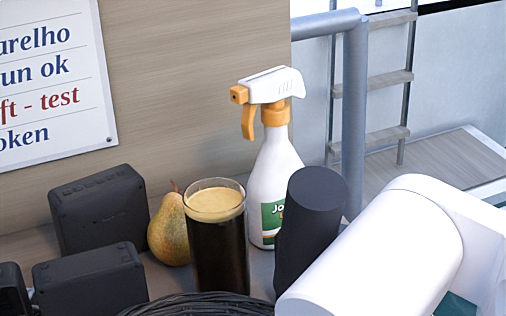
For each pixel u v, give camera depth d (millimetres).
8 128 853
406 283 368
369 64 2571
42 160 891
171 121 948
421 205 399
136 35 872
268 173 832
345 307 348
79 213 808
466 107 2997
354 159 1271
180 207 822
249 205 858
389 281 364
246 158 1024
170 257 829
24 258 882
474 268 409
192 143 977
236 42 931
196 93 943
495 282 396
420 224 390
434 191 407
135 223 860
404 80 2522
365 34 1153
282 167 835
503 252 382
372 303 354
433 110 2912
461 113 3010
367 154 2905
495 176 2707
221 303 719
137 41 876
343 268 366
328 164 2610
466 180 2693
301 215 399
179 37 896
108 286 702
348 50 1169
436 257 385
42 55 827
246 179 1018
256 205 847
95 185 818
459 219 396
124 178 828
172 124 951
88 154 923
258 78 778
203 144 985
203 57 922
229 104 971
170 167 981
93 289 697
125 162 950
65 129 884
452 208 396
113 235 849
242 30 926
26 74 830
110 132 911
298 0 2539
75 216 807
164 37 888
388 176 2740
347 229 402
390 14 2402
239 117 987
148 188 983
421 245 382
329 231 409
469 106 3001
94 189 811
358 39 1153
